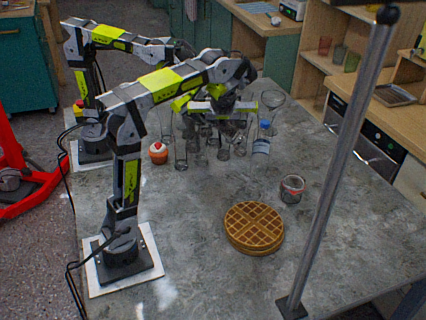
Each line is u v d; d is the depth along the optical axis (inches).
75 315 63.16
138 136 28.46
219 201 44.59
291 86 91.01
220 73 30.11
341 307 34.01
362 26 80.66
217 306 33.62
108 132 29.27
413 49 51.27
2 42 96.35
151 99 27.49
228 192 45.92
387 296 58.71
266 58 83.47
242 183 47.36
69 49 40.63
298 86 91.10
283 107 63.62
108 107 26.03
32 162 87.60
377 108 52.77
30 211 82.20
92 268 36.06
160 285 35.18
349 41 85.56
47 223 79.54
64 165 90.71
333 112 62.67
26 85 105.32
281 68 86.70
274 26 80.68
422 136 47.21
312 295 34.80
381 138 52.73
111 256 34.40
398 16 16.18
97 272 35.05
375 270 37.27
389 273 37.03
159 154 48.55
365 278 36.48
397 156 50.46
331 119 63.60
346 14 82.89
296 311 32.96
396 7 16.10
